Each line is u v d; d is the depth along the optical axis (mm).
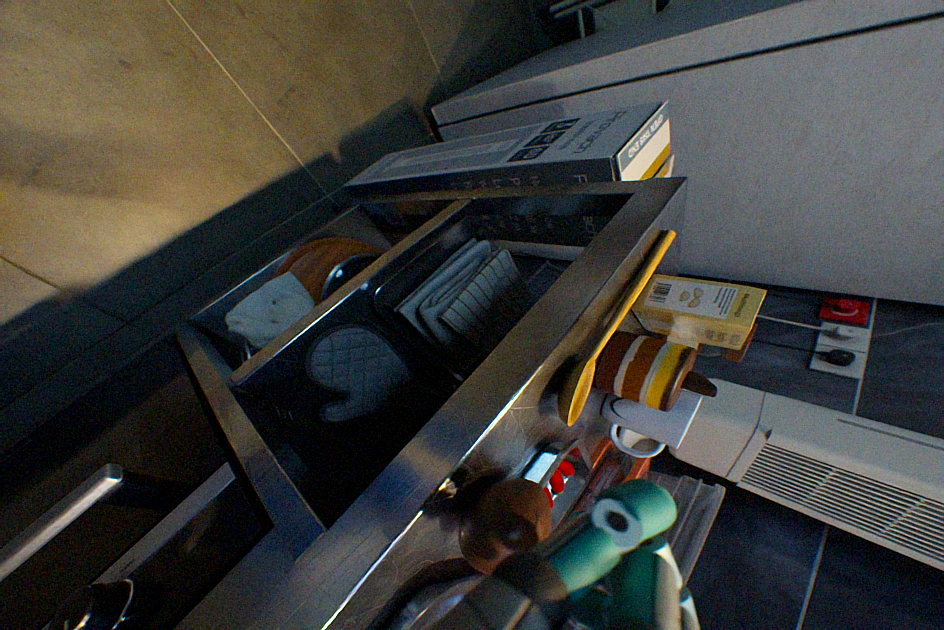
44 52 468
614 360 323
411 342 520
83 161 540
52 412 514
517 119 826
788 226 682
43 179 514
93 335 625
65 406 512
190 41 580
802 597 442
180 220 668
